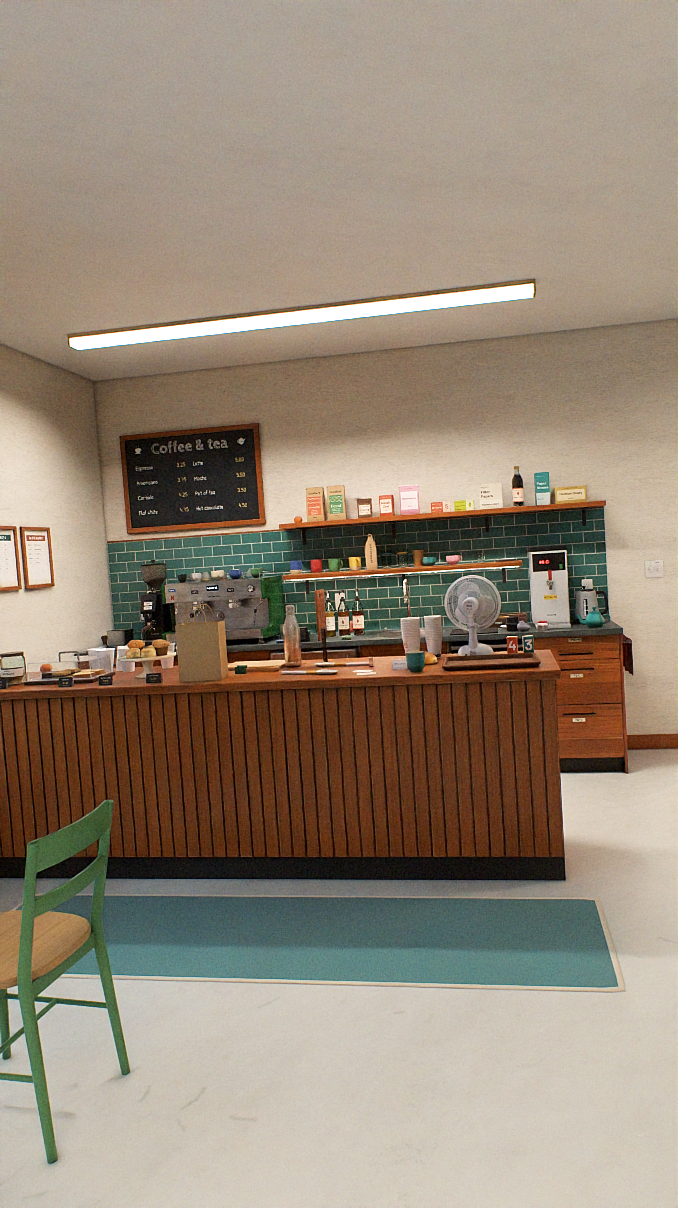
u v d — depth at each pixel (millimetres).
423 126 2740
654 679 5578
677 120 2810
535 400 5591
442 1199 1846
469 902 3367
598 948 2920
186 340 5165
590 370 5519
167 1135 2112
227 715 3712
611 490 5546
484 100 2604
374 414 5781
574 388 5544
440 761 3576
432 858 3625
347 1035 2500
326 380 5823
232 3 2075
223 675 3795
